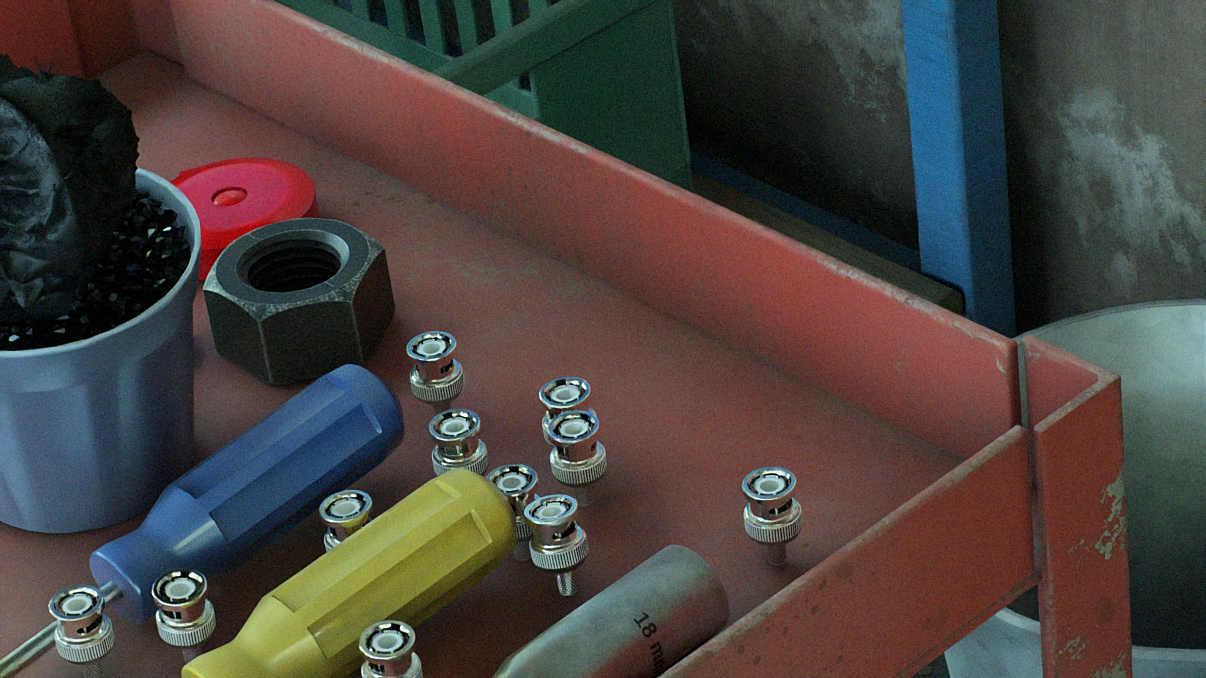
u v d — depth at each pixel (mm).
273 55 1070
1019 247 2019
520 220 1006
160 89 1115
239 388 966
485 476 918
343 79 1045
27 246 857
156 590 851
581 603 868
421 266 1008
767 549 870
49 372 871
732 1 2117
